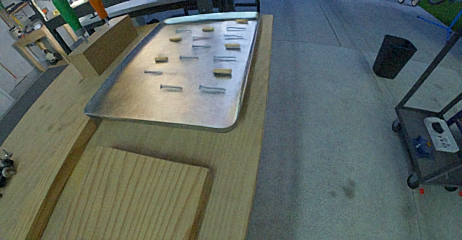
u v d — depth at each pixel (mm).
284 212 943
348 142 1114
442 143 807
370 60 1584
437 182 703
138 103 269
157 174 178
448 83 1259
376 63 1412
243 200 169
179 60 321
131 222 152
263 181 1067
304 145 1159
